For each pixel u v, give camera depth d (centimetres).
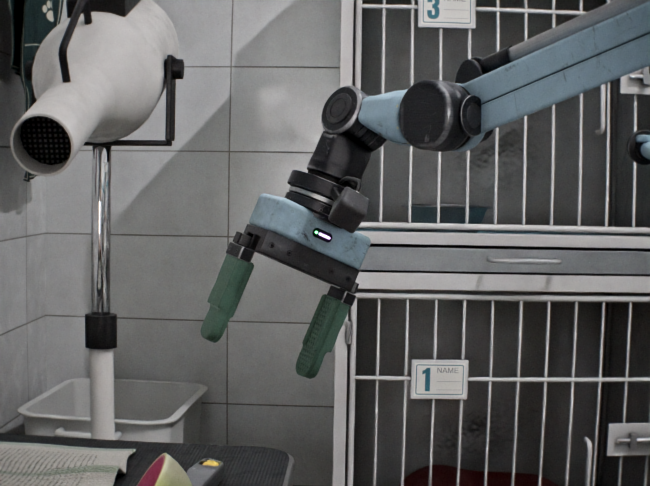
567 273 181.3
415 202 242.5
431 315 243.7
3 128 215.7
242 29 244.6
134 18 150.9
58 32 145.3
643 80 177.8
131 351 249.4
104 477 105.4
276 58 244.7
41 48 146.6
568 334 242.9
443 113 81.3
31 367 238.0
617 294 235.9
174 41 162.6
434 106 81.9
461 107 81.6
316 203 88.3
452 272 183.9
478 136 84.3
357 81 181.0
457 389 183.2
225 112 245.7
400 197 242.5
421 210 190.1
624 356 227.3
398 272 182.5
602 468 243.0
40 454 114.8
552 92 78.2
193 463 115.5
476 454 245.1
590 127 240.3
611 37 74.2
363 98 89.5
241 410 249.3
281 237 87.6
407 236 182.3
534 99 79.4
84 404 243.1
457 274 182.0
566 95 77.3
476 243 181.9
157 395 242.7
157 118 246.3
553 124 180.7
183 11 244.8
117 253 248.3
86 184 247.7
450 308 243.5
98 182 154.5
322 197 88.4
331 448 249.1
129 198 247.5
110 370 156.5
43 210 246.7
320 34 244.1
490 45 240.0
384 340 244.4
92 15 146.1
